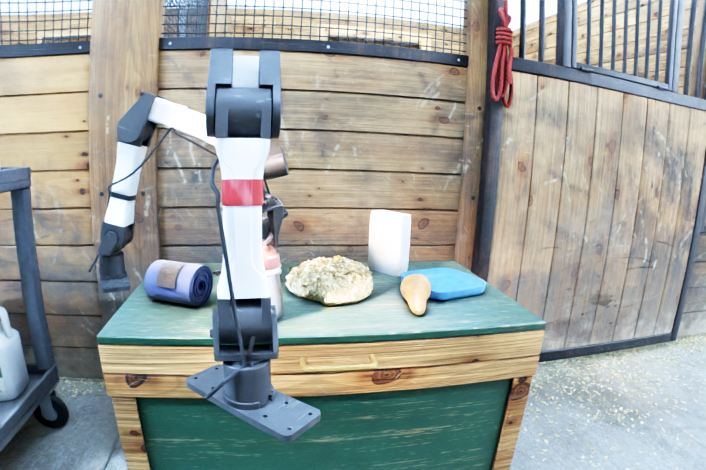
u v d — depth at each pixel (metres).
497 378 0.886
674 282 1.822
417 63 1.463
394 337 0.817
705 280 1.982
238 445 0.822
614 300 1.762
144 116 0.898
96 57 1.244
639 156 1.623
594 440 1.261
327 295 0.922
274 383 0.795
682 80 2.577
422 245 1.631
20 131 1.261
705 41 1.574
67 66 1.247
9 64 1.203
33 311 1.084
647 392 1.527
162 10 1.284
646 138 1.611
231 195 0.508
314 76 1.413
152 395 0.757
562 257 1.652
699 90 1.622
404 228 1.146
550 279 1.665
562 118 1.519
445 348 0.844
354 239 1.567
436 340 0.835
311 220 1.523
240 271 0.522
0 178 0.894
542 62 1.450
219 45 1.327
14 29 4.043
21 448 1.065
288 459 0.850
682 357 1.808
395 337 0.817
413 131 1.516
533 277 1.647
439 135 1.536
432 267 1.271
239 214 0.514
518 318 0.896
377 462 0.892
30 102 1.247
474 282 1.098
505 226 1.573
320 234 1.540
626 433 1.280
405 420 0.877
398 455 0.897
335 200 1.523
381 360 0.823
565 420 1.387
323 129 1.460
